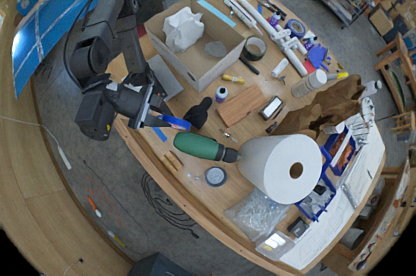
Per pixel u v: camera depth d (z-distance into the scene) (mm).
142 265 932
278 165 324
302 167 324
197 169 603
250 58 709
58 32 605
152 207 1316
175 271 997
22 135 962
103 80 262
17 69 534
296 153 331
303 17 1963
